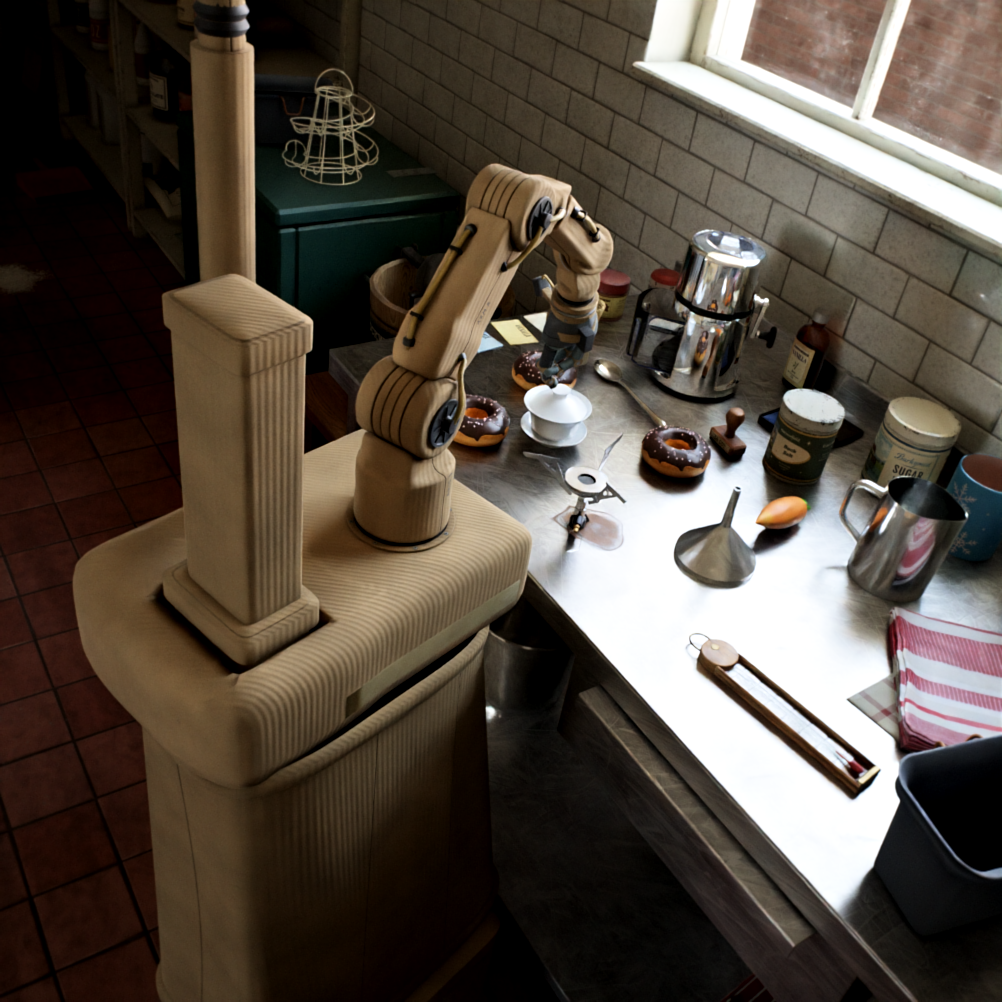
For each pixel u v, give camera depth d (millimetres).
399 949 1426
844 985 981
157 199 3777
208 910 1211
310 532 1108
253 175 914
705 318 1604
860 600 1331
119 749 2052
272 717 948
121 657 983
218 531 913
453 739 1263
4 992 1646
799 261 1752
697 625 1250
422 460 1059
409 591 1063
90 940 1734
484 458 1470
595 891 1722
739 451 1553
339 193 2320
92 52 4040
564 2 2098
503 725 1983
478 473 1439
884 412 1660
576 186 2210
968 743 962
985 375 1511
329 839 1139
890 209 1578
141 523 2602
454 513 1166
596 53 2052
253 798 1020
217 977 1286
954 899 895
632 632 1225
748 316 1627
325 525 1120
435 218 2430
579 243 1176
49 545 2492
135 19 3771
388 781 1175
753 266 1562
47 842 1868
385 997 1469
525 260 2438
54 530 2536
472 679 1245
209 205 906
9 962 1685
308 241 2278
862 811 1056
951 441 1458
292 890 1152
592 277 1275
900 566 1306
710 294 1582
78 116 4505
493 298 1054
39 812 1914
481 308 1042
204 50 830
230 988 1263
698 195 1913
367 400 1030
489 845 1570
